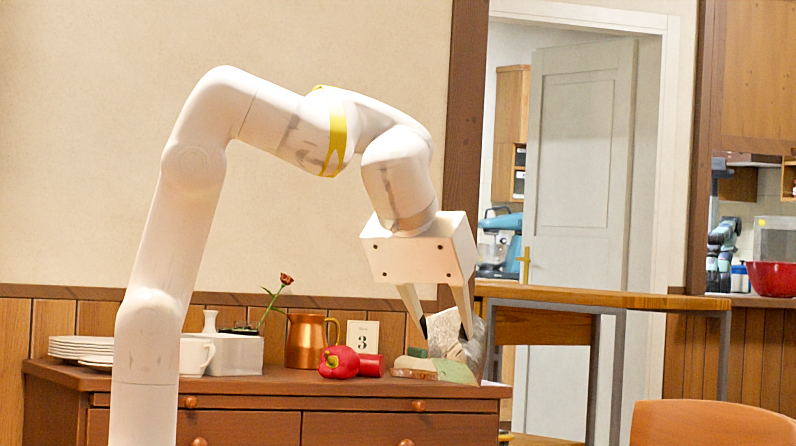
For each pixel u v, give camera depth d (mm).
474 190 4773
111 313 4416
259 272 4564
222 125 2427
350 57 4650
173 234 2542
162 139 4465
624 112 8527
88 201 4397
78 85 4384
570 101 8964
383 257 2531
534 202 9203
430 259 2504
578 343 6659
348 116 2459
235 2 4532
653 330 8313
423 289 4735
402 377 4394
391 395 4196
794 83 8582
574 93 8935
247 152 4548
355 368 4224
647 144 8379
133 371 2410
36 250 4350
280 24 4577
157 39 4457
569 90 8977
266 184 4568
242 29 4539
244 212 4547
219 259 4524
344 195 4648
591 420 6676
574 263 8844
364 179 2454
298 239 4602
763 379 8557
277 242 4581
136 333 2407
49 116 4358
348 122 2453
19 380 4333
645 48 8432
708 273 9477
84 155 4392
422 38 4725
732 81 8450
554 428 8937
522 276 9269
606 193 8640
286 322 4588
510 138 11796
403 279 2542
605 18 8199
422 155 2461
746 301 8342
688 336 8396
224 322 4525
